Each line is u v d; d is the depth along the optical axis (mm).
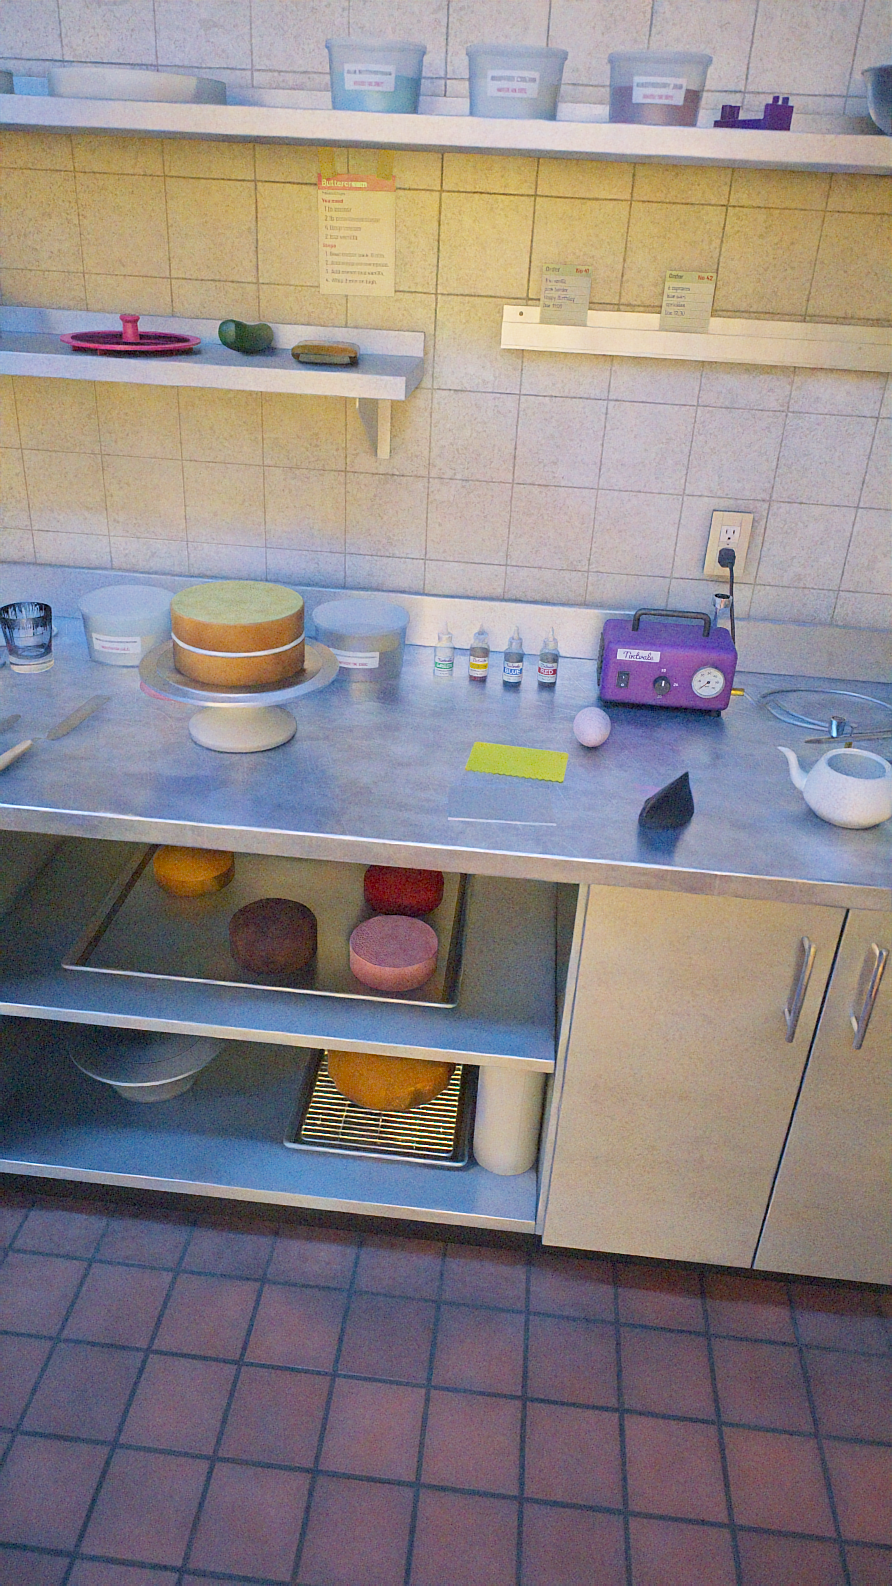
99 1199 2022
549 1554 1534
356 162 1760
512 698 1911
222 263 1850
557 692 1943
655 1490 1617
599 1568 1521
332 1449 1648
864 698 1978
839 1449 1684
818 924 1494
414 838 1480
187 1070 1966
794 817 1581
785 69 1646
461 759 1695
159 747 1683
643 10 1630
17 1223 1976
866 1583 1520
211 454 2002
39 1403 1689
